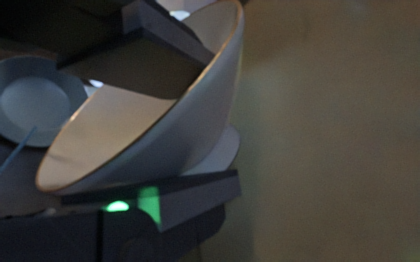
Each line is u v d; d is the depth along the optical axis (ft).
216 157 0.294
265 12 1.210
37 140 1.056
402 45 0.846
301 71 1.078
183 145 0.203
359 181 0.915
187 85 0.234
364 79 0.917
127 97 0.382
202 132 0.212
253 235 1.206
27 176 1.049
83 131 0.341
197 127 0.199
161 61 0.176
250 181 1.229
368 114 0.905
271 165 1.156
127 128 0.360
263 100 1.198
